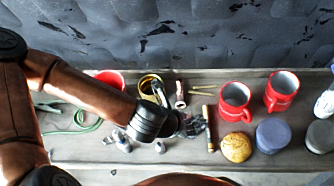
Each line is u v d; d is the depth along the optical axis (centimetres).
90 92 55.1
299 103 86.2
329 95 76.1
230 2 66.0
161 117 57.6
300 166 77.6
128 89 93.8
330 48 85.6
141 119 57.0
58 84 54.3
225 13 70.3
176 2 67.2
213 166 78.8
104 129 87.8
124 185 127.4
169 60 97.9
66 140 87.2
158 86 66.7
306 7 66.6
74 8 69.8
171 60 98.3
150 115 56.7
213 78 93.0
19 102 43.4
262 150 79.5
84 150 85.2
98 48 90.8
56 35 83.7
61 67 54.9
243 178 124.4
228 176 125.3
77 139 87.1
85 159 83.9
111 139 86.1
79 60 100.4
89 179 130.0
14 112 41.5
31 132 40.3
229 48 88.7
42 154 39.1
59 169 37.5
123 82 83.7
